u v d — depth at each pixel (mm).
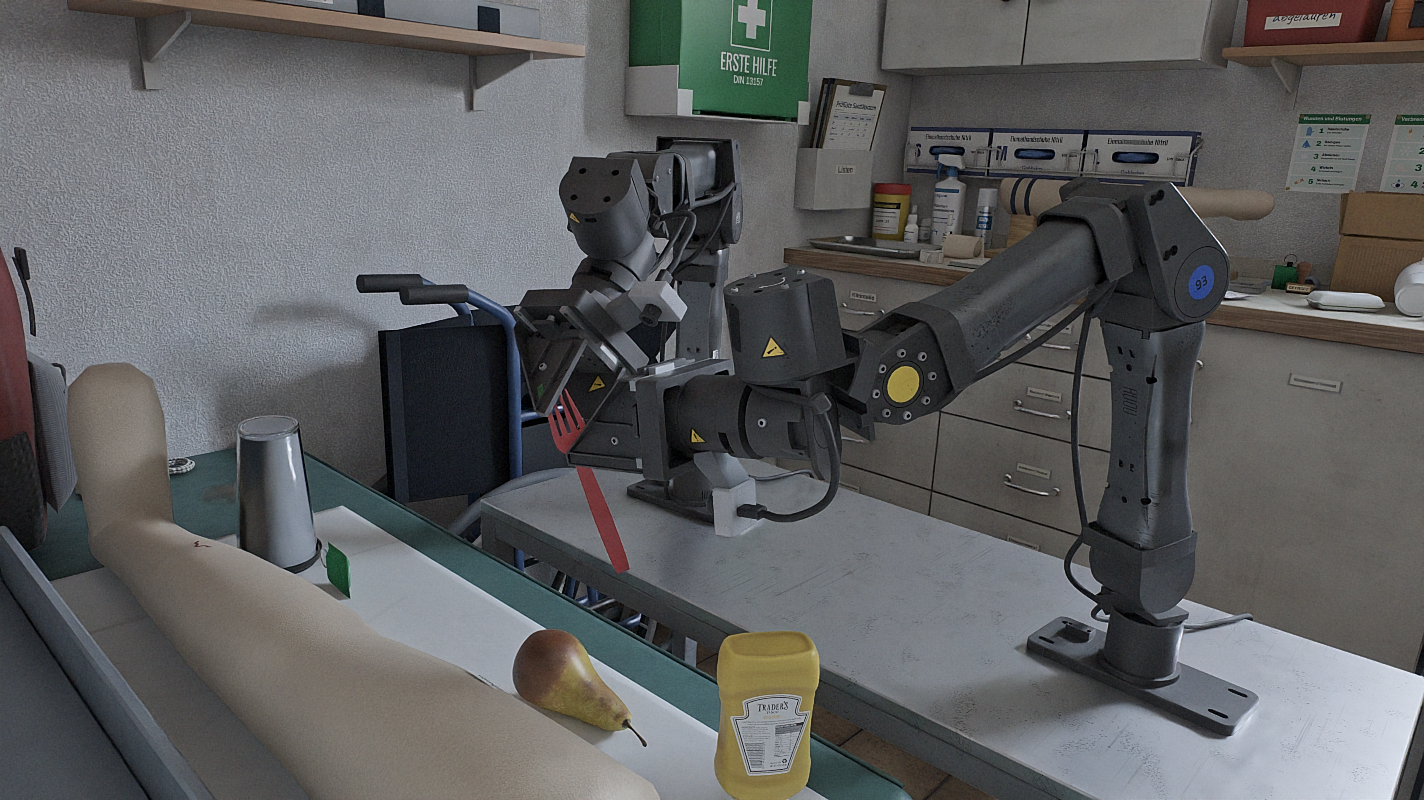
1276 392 1676
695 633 962
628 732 779
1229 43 2070
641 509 1193
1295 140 2030
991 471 2098
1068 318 656
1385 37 1894
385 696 601
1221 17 1993
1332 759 741
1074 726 771
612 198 732
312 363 1527
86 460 967
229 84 1346
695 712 813
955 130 2498
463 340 1482
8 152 1176
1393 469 1575
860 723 830
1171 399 734
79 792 665
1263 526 1730
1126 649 824
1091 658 858
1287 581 1719
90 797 661
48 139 1203
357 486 1305
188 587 805
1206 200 1992
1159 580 786
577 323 745
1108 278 663
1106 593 851
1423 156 1884
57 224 1230
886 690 812
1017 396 2022
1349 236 1830
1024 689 822
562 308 737
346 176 1501
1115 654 834
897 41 2420
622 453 683
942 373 647
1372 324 1543
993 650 885
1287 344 1651
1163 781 707
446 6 1384
